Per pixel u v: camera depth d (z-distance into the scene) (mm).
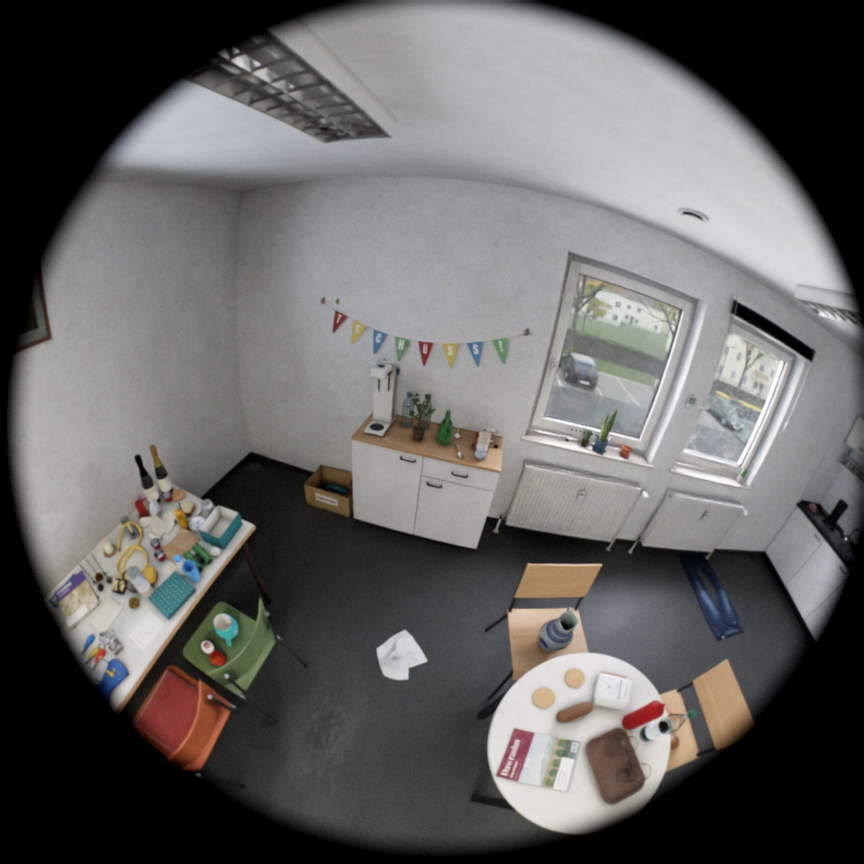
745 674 1252
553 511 2490
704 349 1799
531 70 429
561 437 2466
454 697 1429
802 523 1904
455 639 1798
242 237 2055
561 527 2550
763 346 1708
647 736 653
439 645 1746
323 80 496
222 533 1365
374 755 1041
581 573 1498
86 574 810
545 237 1756
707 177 614
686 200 891
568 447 2340
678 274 1632
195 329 1953
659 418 2241
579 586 1529
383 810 759
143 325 1443
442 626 1877
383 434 2199
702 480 2240
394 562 2307
